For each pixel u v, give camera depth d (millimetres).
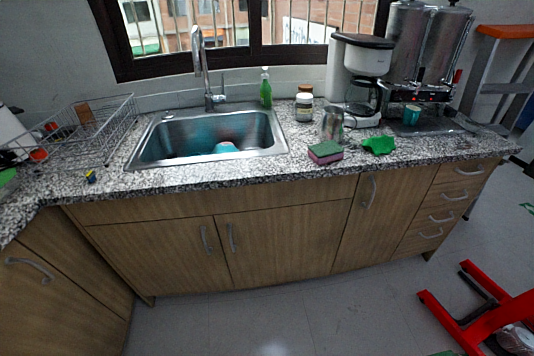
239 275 1045
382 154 733
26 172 672
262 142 1054
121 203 680
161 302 1194
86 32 776
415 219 1011
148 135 842
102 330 793
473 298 1163
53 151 735
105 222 718
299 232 906
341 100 951
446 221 1092
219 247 889
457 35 758
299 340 1060
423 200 930
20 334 523
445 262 1360
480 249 1415
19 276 533
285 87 1072
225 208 763
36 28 742
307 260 1052
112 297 897
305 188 765
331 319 1140
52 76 842
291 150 749
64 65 827
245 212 789
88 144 771
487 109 1341
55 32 757
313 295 1252
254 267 1019
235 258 952
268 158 716
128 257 854
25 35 749
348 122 858
